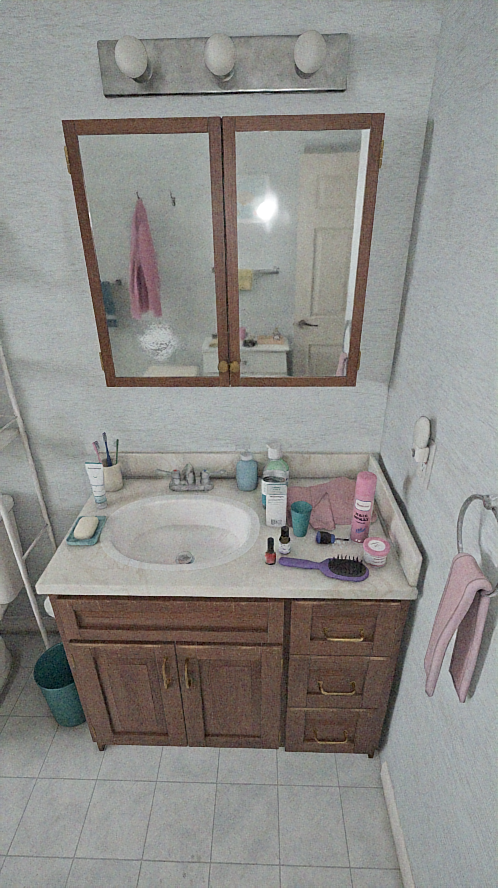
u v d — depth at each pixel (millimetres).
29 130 1141
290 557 1213
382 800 1416
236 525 1436
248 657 1241
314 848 1311
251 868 1273
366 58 1053
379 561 1162
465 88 897
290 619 1194
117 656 1257
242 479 1482
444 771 990
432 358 1067
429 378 1085
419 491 1152
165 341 1263
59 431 1546
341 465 1550
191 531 1488
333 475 1570
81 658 1266
